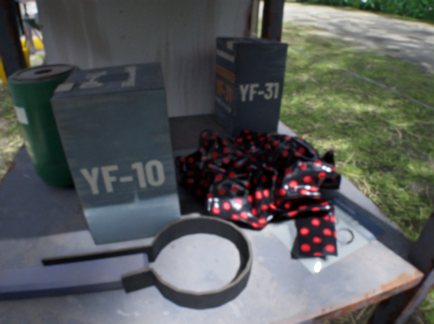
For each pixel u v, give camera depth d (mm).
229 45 492
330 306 259
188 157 434
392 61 2874
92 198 284
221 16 587
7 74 473
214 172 355
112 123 251
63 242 317
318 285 280
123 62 586
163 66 615
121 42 562
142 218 313
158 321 244
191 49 611
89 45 547
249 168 357
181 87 653
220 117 597
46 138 347
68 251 306
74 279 252
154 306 257
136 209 305
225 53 516
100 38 546
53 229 334
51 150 357
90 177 272
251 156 380
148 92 247
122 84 257
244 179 361
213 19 586
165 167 288
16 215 350
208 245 325
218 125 605
